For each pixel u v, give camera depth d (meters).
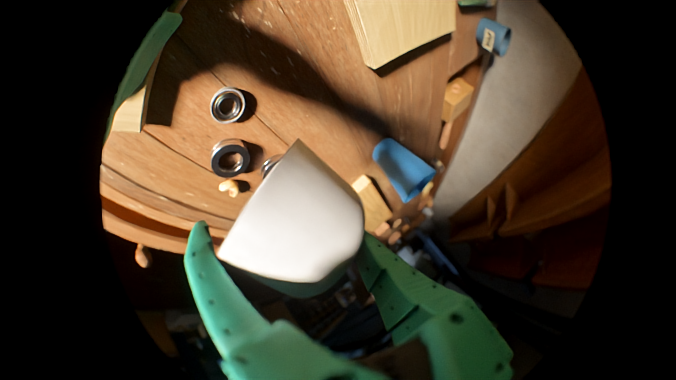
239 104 0.115
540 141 0.317
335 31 0.121
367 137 0.274
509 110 0.391
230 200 0.185
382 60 0.156
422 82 0.249
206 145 0.122
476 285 2.321
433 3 0.115
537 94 0.253
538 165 0.368
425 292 0.052
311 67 0.138
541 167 0.357
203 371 1.345
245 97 0.120
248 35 0.082
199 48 0.063
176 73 0.061
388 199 0.600
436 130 0.430
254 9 0.068
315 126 0.196
